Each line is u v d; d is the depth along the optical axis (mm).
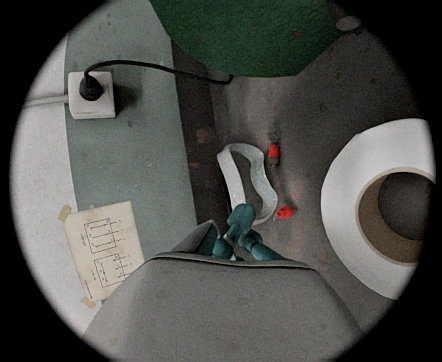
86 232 357
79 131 356
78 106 317
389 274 138
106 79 341
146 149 422
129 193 402
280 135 296
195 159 444
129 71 405
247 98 350
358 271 164
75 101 315
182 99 432
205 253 70
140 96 417
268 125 315
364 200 165
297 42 111
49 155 328
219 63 128
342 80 198
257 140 345
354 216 164
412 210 156
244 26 93
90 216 362
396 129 124
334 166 175
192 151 441
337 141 218
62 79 336
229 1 74
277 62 136
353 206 163
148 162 424
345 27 77
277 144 304
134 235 403
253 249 169
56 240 329
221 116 442
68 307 326
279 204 321
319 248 262
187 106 437
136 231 405
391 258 138
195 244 68
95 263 361
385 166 135
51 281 316
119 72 394
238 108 380
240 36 101
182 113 431
